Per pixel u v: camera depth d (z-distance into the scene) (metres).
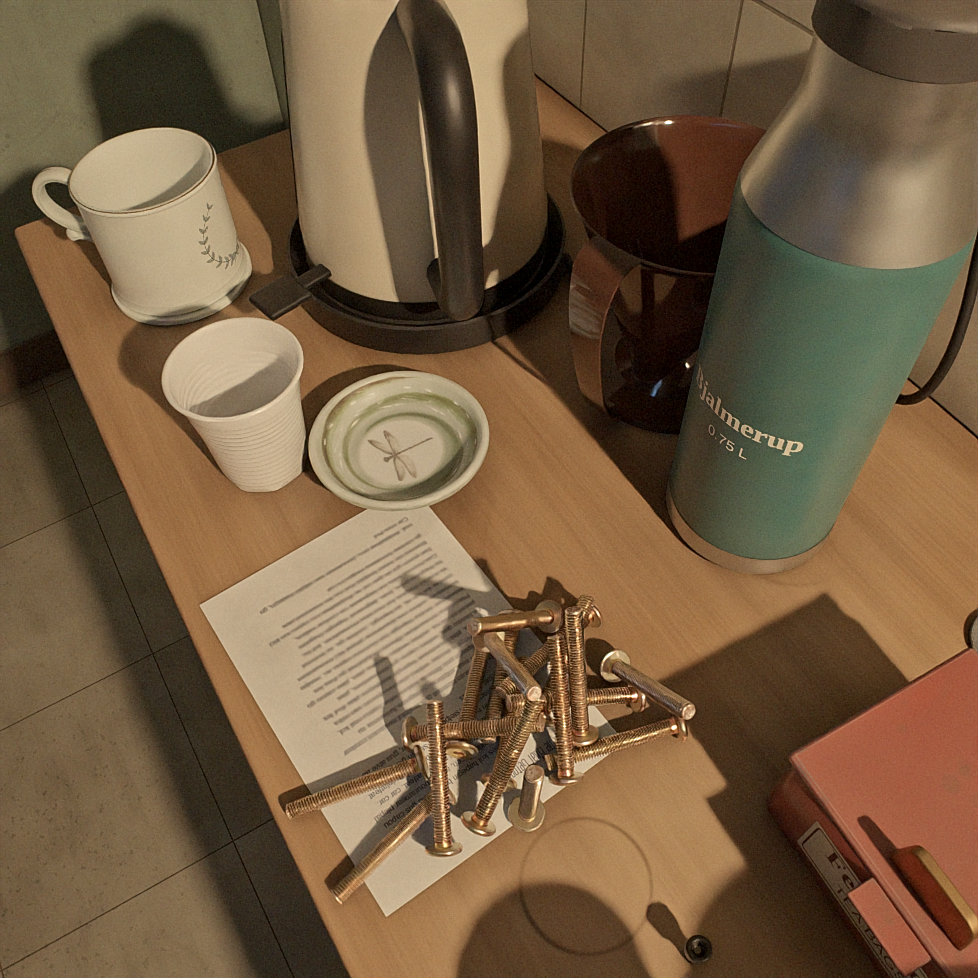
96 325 0.567
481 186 0.478
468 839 0.375
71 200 1.369
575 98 0.692
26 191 1.321
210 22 1.292
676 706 0.360
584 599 0.417
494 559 0.457
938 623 0.428
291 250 0.570
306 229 0.529
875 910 0.303
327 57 0.425
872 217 0.279
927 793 0.324
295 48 0.438
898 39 0.239
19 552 1.348
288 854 1.080
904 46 0.240
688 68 0.565
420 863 0.370
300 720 0.408
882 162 0.269
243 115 1.424
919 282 0.292
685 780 0.388
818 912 0.354
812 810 0.337
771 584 0.444
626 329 0.474
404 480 0.476
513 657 0.384
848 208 0.280
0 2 1.125
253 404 0.497
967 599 0.436
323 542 0.464
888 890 0.306
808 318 0.310
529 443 0.500
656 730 0.391
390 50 0.413
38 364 1.537
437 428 0.497
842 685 0.411
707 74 0.553
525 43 0.456
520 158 0.488
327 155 0.467
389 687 0.416
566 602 0.441
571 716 0.391
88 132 1.310
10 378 1.525
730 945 0.348
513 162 0.484
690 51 0.557
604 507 0.474
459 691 0.414
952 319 0.474
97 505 1.396
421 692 0.415
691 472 0.420
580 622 0.374
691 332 0.452
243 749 0.403
